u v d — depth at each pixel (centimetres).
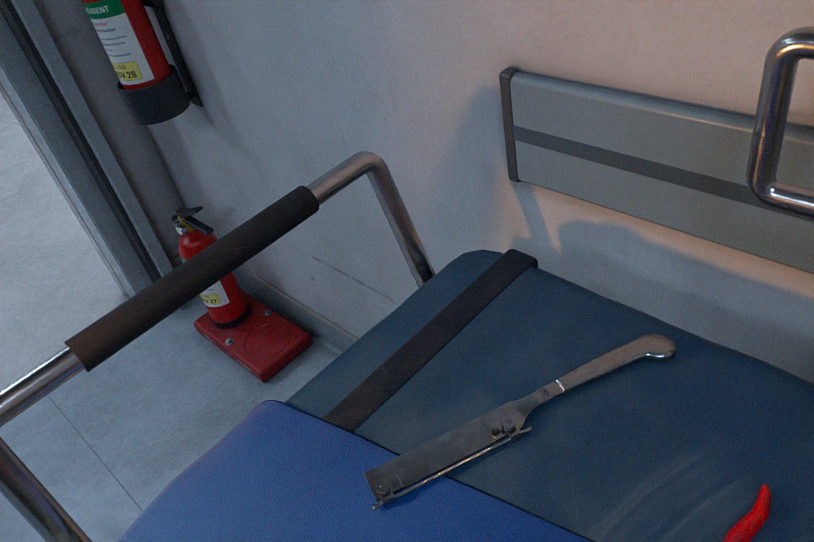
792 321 73.0
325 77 109.5
